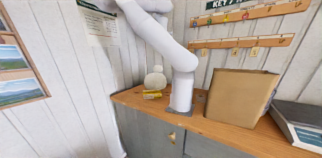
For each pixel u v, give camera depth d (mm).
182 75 409
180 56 334
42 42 393
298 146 273
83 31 489
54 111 460
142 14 326
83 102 555
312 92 467
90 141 640
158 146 564
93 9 501
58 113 474
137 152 749
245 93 309
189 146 431
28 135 413
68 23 438
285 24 439
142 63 895
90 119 608
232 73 306
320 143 261
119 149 888
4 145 364
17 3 327
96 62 572
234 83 313
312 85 459
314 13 397
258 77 283
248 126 340
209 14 547
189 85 388
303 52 440
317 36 407
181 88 394
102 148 725
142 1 441
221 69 388
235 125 359
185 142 436
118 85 728
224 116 365
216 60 628
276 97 540
